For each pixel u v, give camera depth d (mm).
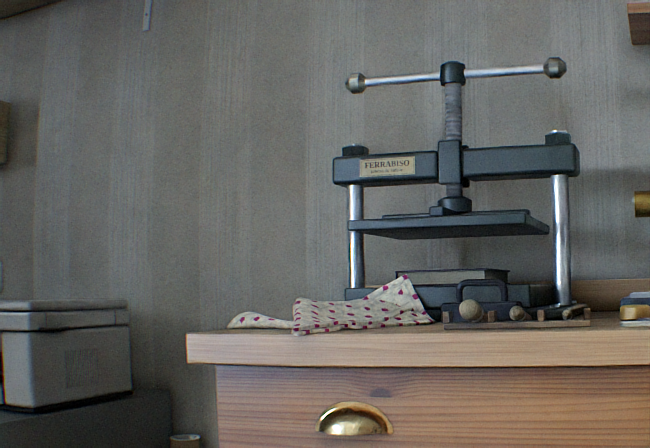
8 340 1320
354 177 1444
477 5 1692
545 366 987
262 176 1758
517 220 1288
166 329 1787
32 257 1867
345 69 1735
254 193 1760
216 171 1779
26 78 1897
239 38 1783
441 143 1420
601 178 1637
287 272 1740
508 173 1401
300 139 1746
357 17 1736
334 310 1129
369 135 1720
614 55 1642
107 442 1509
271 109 1761
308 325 1010
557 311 1253
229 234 1767
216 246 1772
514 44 1676
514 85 1673
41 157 1873
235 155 1772
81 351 1467
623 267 1624
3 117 1860
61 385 1397
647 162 1624
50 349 1372
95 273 1828
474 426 998
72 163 1853
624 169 1631
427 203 1694
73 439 1398
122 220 1819
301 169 1743
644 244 1619
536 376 988
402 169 1430
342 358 987
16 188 1886
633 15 1434
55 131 1868
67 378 1416
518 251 1660
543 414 985
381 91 1720
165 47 1817
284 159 1751
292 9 1763
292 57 1758
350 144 1471
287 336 1000
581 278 1637
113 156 1830
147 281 1800
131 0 1843
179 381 1777
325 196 1732
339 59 1739
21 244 1876
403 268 1697
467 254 1676
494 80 1680
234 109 1777
